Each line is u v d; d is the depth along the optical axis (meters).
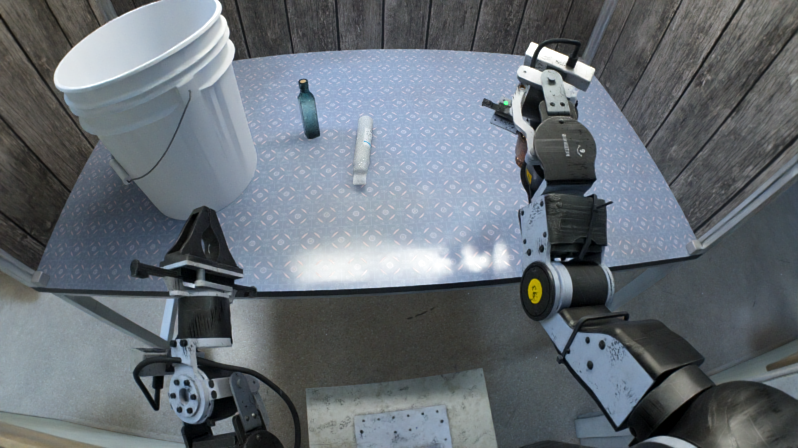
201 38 0.418
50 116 0.592
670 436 0.135
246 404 0.280
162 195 0.570
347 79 0.917
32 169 0.549
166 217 0.650
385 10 0.904
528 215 0.334
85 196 0.674
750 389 0.127
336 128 0.802
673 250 0.648
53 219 0.618
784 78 0.396
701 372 0.168
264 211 0.666
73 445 0.343
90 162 0.737
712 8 0.517
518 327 1.356
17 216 0.508
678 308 1.392
